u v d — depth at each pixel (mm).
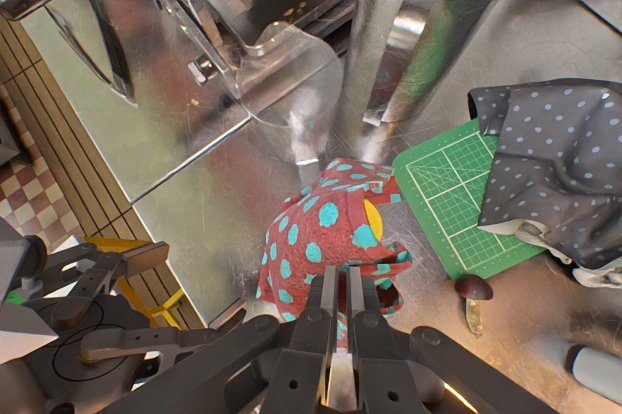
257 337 80
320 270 169
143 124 339
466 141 303
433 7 173
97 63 362
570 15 329
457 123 311
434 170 299
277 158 318
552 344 260
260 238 300
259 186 312
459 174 296
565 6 331
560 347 259
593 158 224
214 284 294
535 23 330
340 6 318
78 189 1329
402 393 56
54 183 1344
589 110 232
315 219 160
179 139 331
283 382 59
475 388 61
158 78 351
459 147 302
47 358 118
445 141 305
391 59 167
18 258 75
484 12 185
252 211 307
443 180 296
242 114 332
